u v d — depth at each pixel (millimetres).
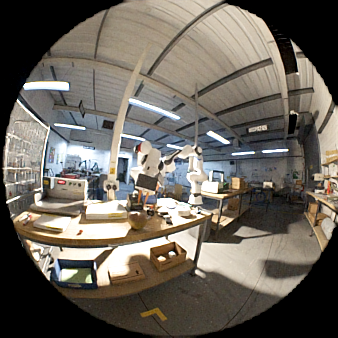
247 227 1910
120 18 512
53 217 327
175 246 1061
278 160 5154
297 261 435
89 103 3113
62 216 411
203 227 872
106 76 2013
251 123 3893
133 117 4717
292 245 803
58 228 278
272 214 2377
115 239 416
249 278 602
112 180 1035
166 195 3687
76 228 371
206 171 10364
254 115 3414
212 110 3722
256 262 824
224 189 1952
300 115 2013
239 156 7700
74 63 979
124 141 7417
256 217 2393
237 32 727
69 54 810
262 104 2625
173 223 684
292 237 998
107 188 942
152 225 625
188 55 1562
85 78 1832
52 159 3129
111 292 353
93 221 506
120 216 647
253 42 807
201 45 1256
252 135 5030
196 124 2313
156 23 781
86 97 2738
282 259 650
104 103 3316
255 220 2208
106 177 4379
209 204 4073
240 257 1021
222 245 1398
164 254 983
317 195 908
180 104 3577
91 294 248
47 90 1422
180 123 5217
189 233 1815
